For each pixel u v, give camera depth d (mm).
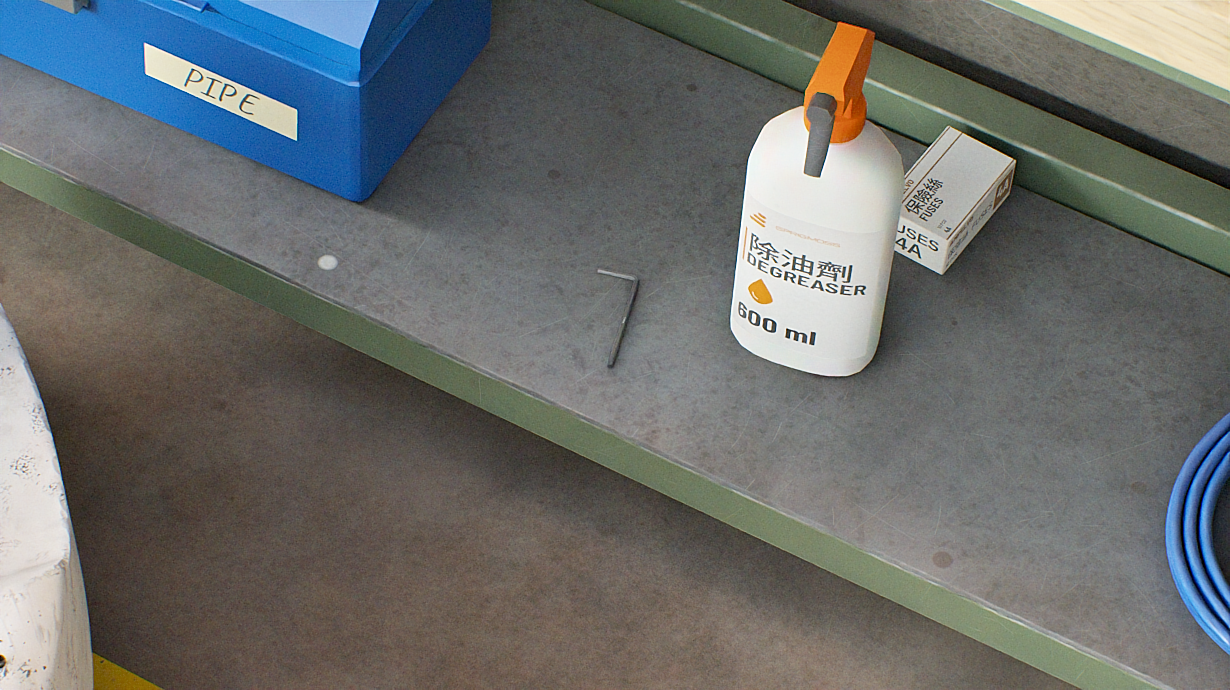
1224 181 2095
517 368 1976
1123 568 1904
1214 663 1864
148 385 2177
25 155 2067
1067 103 2119
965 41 2127
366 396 2180
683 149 2097
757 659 2062
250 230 2035
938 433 1961
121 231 2071
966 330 2013
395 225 2044
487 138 2095
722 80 2138
